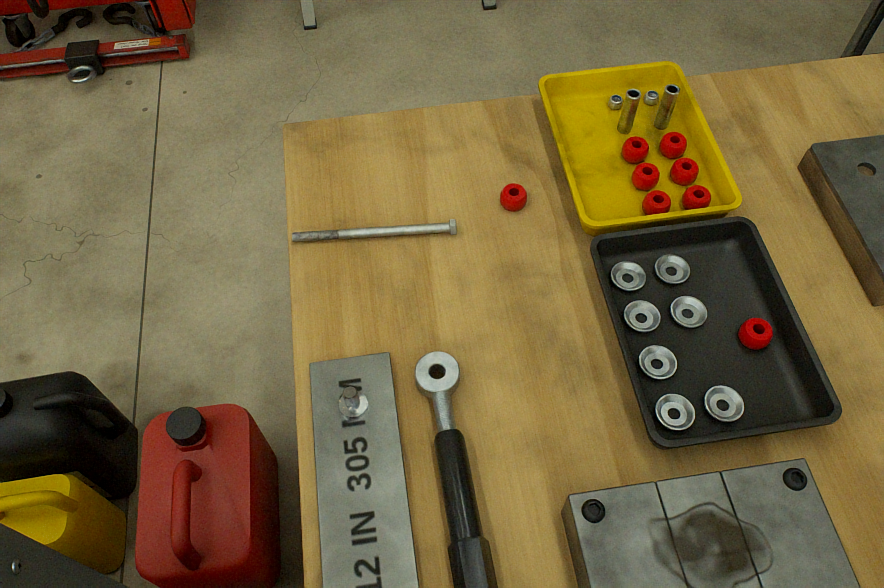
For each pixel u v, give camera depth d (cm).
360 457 58.3
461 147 76.9
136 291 156.1
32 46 195.8
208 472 112.5
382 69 191.6
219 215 166.7
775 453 58.8
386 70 191.4
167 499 110.6
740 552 50.4
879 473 57.8
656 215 67.9
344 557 54.3
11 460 111.4
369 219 72.0
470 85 187.9
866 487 57.2
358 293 67.5
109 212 167.6
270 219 165.8
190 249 161.7
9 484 112.4
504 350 64.1
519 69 190.7
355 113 183.2
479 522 54.4
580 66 191.0
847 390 61.6
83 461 116.3
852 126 77.6
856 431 59.6
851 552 54.6
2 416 109.5
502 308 66.4
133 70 192.9
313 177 75.0
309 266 69.2
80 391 117.0
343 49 196.0
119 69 193.2
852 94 80.1
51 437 111.1
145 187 171.4
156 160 175.9
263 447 123.7
